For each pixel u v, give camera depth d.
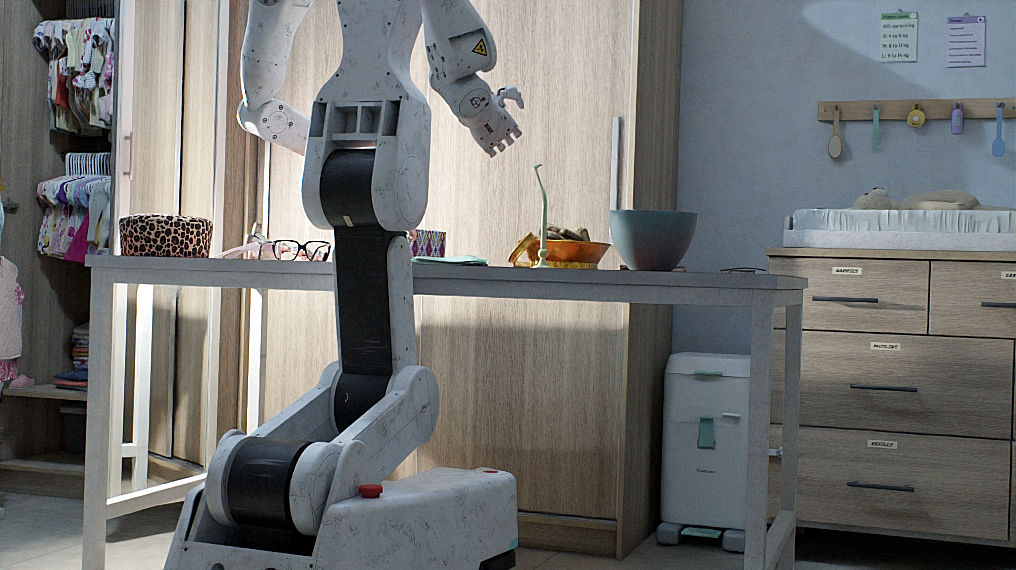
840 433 3.261
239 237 3.646
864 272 3.243
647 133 3.401
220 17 3.537
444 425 3.449
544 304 3.353
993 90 3.601
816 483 3.281
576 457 3.322
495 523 2.257
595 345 3.305
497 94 2.185
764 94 3.818
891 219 3.243
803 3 3.780
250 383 3.359
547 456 3.349
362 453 2.061
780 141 3.801
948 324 3.174
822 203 3.759
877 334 3.231
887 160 3.697
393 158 2.205
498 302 3.397
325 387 2.331
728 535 3.408
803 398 3.293
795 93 3.787
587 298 2.349
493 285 2.408
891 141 3.694
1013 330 3.123
